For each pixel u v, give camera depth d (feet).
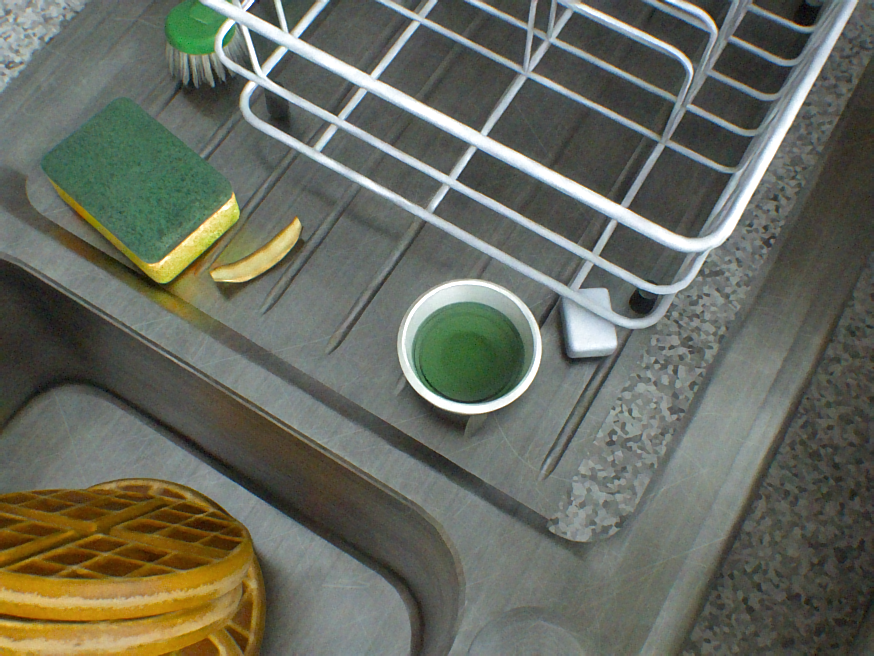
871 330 1.683
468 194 1.503
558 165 1.825
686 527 1.529
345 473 1.600
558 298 1.707
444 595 1.672
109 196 1.650
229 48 1.836
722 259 1.735
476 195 1.499
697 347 1.664
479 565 1.499
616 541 1.518
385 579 2.039
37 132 1.811
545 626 1.440
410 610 2.013
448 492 1.544
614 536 1.526
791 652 1.462
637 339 1.682
